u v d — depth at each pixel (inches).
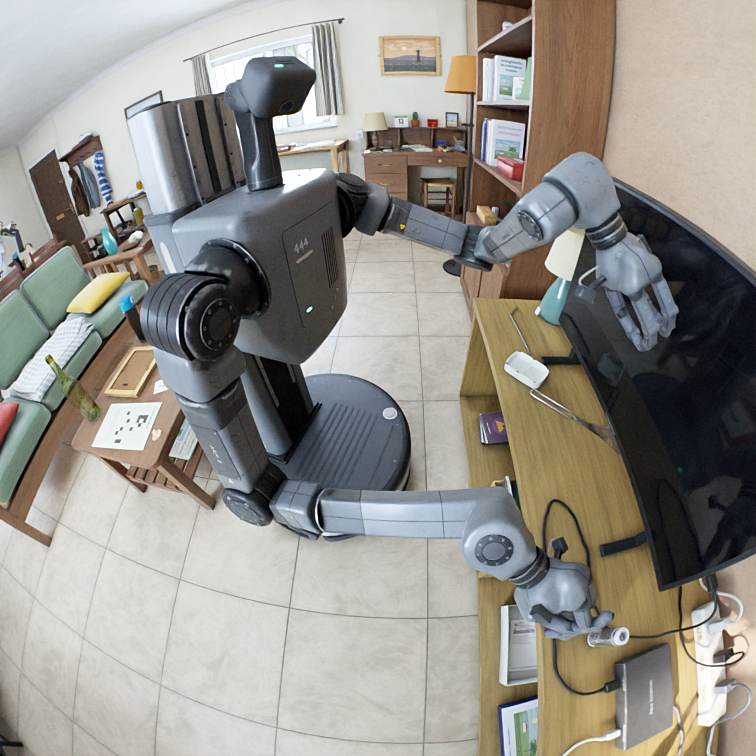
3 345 37.74
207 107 14.77
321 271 20.97
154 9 38.97
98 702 14.72
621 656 10.78
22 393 36.77
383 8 65.91
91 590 28.44
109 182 108.80
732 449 9.09
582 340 26.67
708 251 10.53
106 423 32.99
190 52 71.69
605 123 25.34
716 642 7.43
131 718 15.03
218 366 14.62
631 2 10.81
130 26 41.72
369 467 36.18
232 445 16.67
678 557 11.21
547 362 30.02
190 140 14.59
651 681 7.86
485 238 22.98
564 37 18.71
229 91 12.11
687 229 11.87
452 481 44.64
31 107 49.25
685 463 12.66
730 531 7.90
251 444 18.44
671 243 13.57
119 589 30.00
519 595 13.21
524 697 19.66
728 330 9.77
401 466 36.17
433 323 71.20
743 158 9.37
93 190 105.95
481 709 19.54
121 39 46.97
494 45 32.91
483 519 13.25
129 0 27.48
